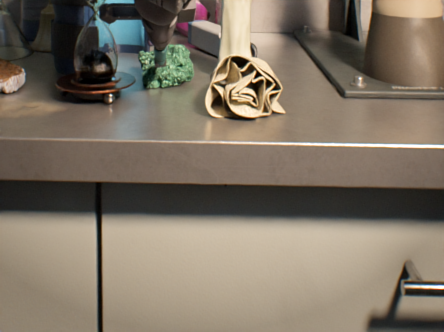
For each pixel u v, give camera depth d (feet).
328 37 3.343
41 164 1.743
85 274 1.897
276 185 1.851
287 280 1.875
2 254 1.901
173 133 1.785
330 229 1.857
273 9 3.663
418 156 1.702
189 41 3.177
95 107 2.050
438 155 1.699
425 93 2.175
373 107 2.073
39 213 1.886
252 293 1.883
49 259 1.897
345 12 3.418
